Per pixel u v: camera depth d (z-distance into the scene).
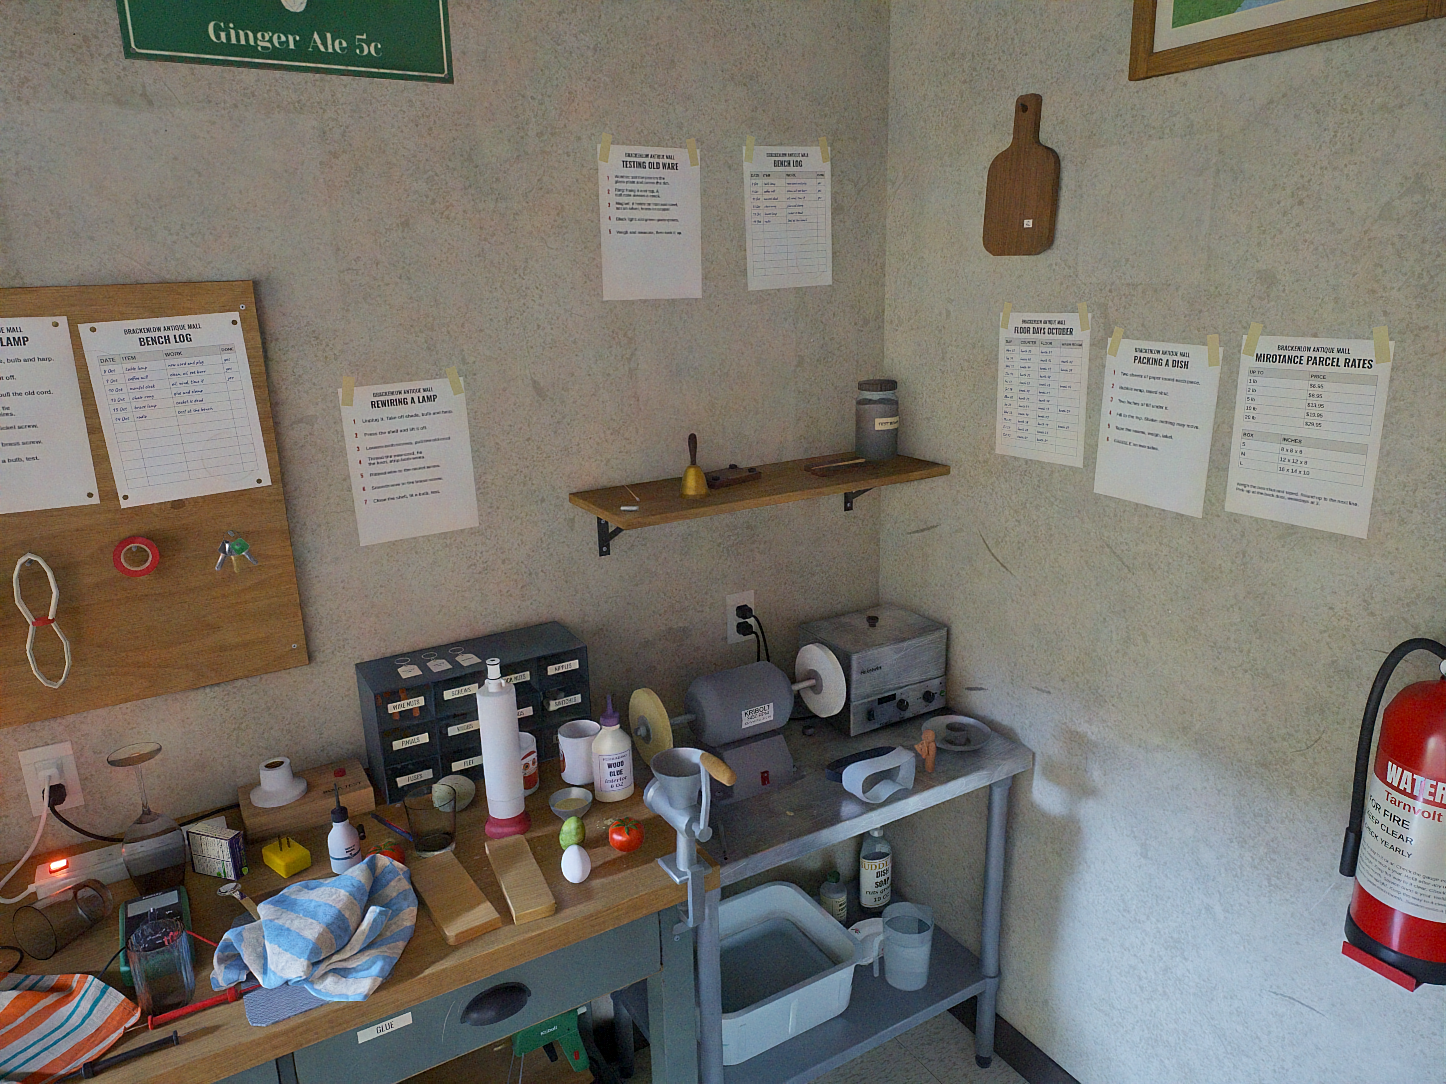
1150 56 1.554
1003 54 1.826
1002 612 2.057
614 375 1.923
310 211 1.589
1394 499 1.370
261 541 1.634
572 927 1.393
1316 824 1.543
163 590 1.575
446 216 1.698
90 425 1.476
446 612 1.855
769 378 2.107
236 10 1.477
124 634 1.561
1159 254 1.618
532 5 1.693
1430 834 1.244
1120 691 1.827
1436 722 1.222
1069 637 1.912
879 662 2.084
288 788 1.639
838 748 2.061
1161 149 1.586
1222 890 1.708
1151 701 1.772
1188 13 1.504
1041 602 1.959
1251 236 1.483
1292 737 1.554
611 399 1.931
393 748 1.679
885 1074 2.237
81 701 1.551
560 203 1.794
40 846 1.594
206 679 1.638
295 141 1.557
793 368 2.132
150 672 1.592
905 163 2.092
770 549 2.209
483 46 1.667
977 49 1.876
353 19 1.558
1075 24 1.685
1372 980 1.505
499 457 1.841
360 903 1.336
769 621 2.253
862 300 2.186
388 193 1.643
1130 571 1.766
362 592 1.767
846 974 2.043
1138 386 1.691
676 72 1.851
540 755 1.853
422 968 1.302
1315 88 1.374
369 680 1.696
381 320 1.681
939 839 2.357
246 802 1.635
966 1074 2.231
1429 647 1.266
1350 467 1.413
